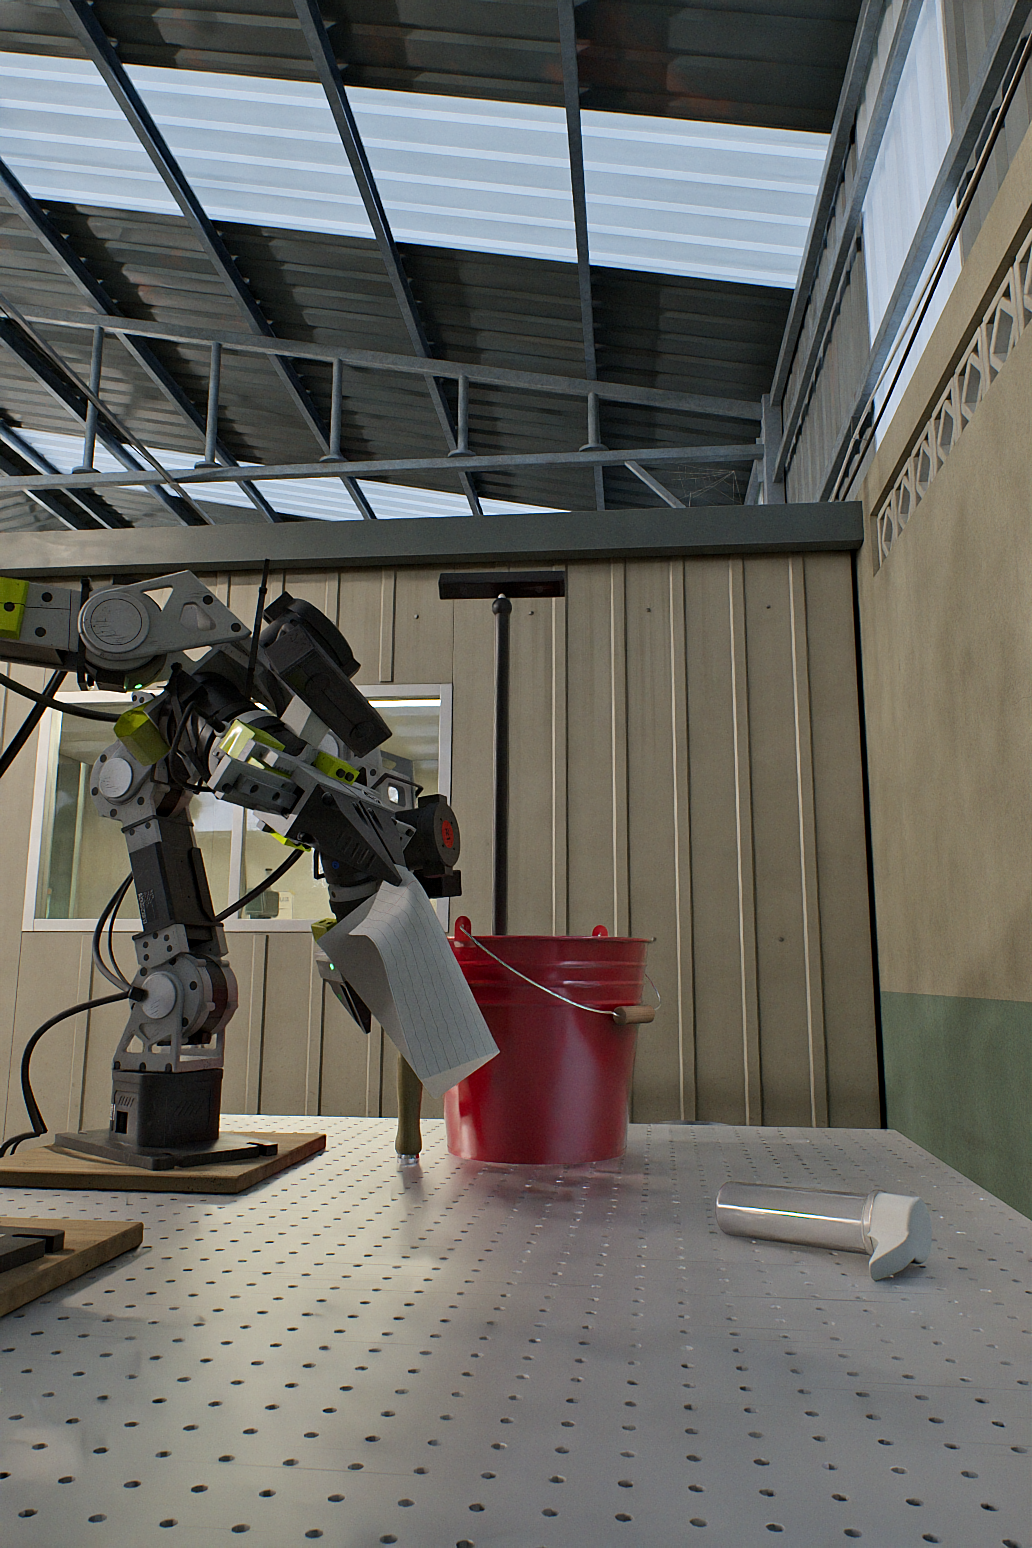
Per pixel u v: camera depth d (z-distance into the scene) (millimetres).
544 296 5710
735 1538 363
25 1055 1042
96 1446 430
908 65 3250
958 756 2422
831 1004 3223
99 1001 1036
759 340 5674
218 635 728
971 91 2457
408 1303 618
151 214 5674
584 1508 383
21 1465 413
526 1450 429
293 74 4515
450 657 3542
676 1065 3236
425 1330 571
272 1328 573
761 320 5543
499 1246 747
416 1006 618
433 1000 625
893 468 2977
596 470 7264
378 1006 668
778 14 3806
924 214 2853
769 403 5983
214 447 6331
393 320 6228
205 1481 401
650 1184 969
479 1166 1054
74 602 714
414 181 5013
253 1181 951
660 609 3499
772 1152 1146
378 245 5324
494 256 5434
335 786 672
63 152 5326
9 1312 596
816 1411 468
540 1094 1070
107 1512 378
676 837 3356
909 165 3260
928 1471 412
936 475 2564
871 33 3604
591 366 6018
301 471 6215
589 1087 1084
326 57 4247
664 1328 577
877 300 3750
